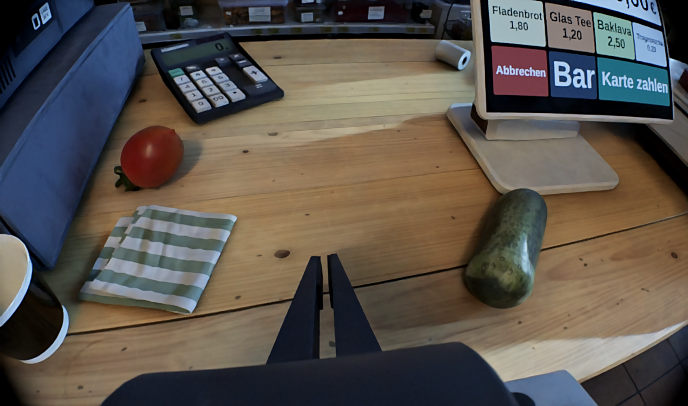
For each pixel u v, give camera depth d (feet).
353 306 0.434
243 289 0.926
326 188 1.221
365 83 1.782
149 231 1.005
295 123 1.478
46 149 0.865
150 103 1.501
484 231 1.041
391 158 1.372
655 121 1.191
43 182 0.846
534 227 0.965
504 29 1.007
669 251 1.163
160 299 0.844
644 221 1.264
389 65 1.960
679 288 1.046
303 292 0.481
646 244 1.177
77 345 0.767
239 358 0.801
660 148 1.493
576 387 0.196
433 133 1.520
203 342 0.817
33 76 0.961
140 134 1.006
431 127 1.552
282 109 1.544
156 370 0.758
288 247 1.033
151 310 0.856
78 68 1.046
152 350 0.788
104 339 0.788
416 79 1.869
